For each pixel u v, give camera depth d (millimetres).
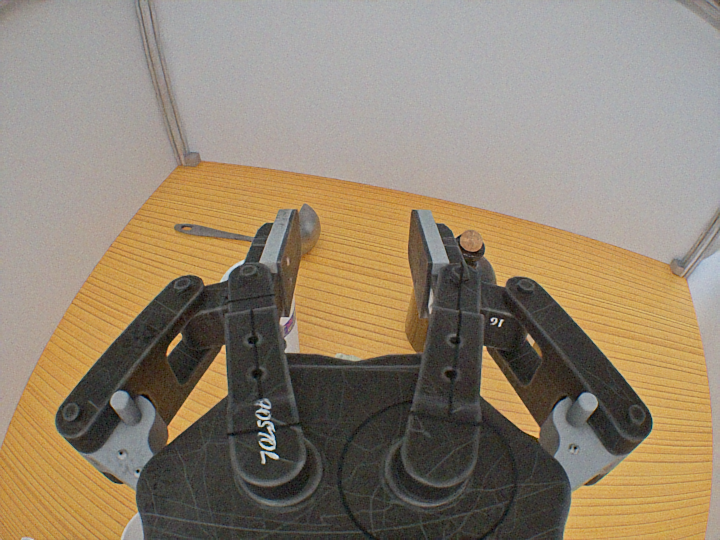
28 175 415
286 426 55
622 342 534
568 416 68
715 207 487
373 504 52
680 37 304
